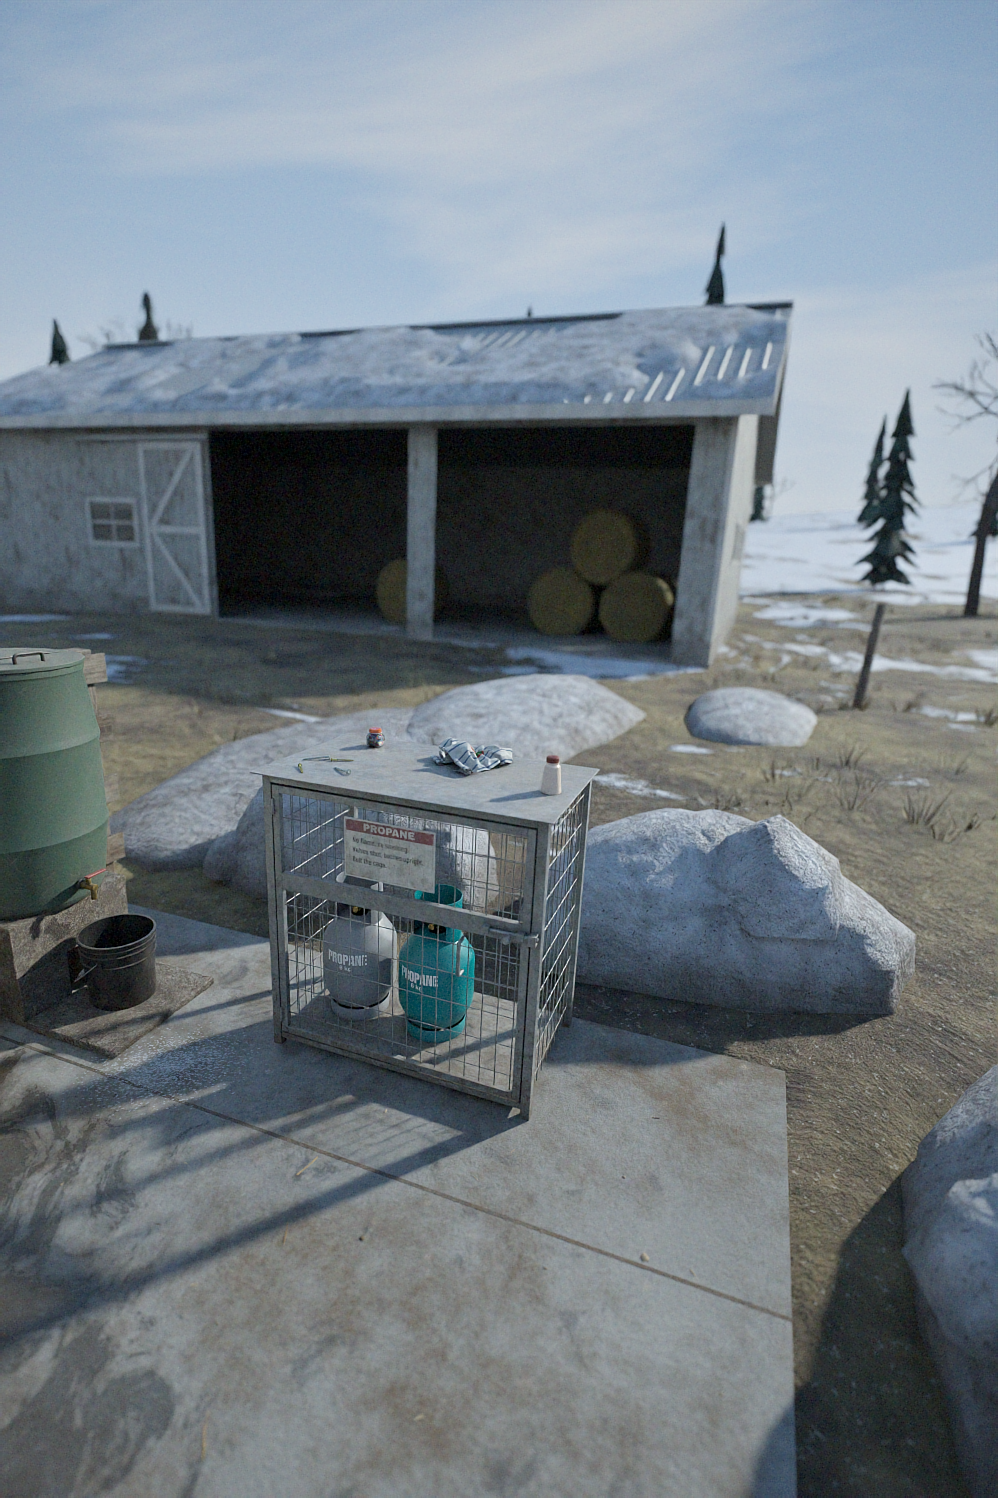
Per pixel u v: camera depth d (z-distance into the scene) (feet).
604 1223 6.170
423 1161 6.711
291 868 11.215
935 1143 6.338
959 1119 6.492
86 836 8.422
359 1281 5.589
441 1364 5.046
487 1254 5.851
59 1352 5.011
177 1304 5.360
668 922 9.483
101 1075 7.593
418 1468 4.469
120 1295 5.405
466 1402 4.827
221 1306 5.361
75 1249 5.737
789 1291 5.665
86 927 8.628
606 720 22.926
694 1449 4.629
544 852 6.458
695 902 9.470
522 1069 7.173
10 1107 7.117
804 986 9.160
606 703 24.471
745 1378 5.046
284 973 7.898
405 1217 6.141
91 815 8.488
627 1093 7.681
